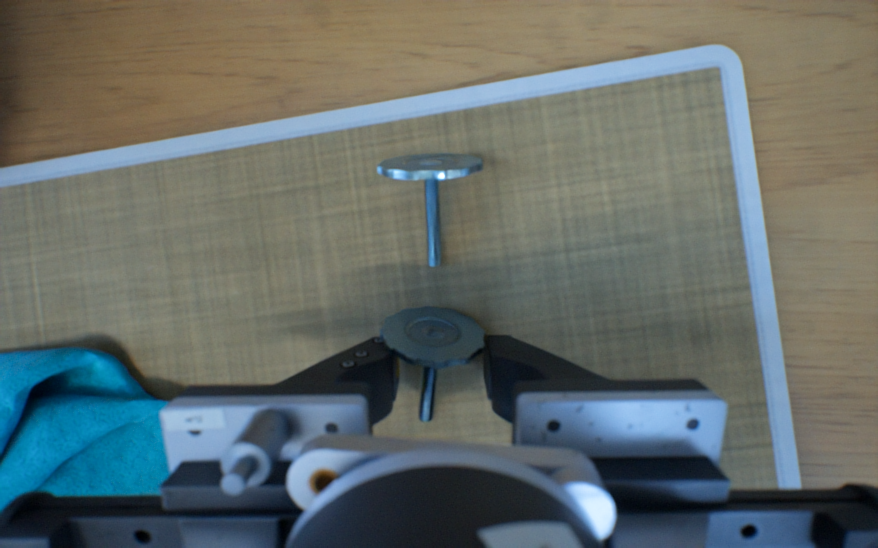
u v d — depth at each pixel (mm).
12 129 202
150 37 196
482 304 179
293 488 78
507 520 58
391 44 186
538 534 57
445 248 180
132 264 193
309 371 136
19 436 173
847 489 94
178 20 195
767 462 169
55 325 196
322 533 62
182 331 191
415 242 181
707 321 170
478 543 53
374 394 146
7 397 167
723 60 170
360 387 102
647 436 95
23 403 173
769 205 172
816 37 170
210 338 189
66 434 169
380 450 78
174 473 94
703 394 96
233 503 91
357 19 187
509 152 177
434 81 184
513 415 104
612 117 174
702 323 171
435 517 57
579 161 175
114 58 198
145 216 192
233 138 188
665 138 172
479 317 179
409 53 185
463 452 70
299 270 186
